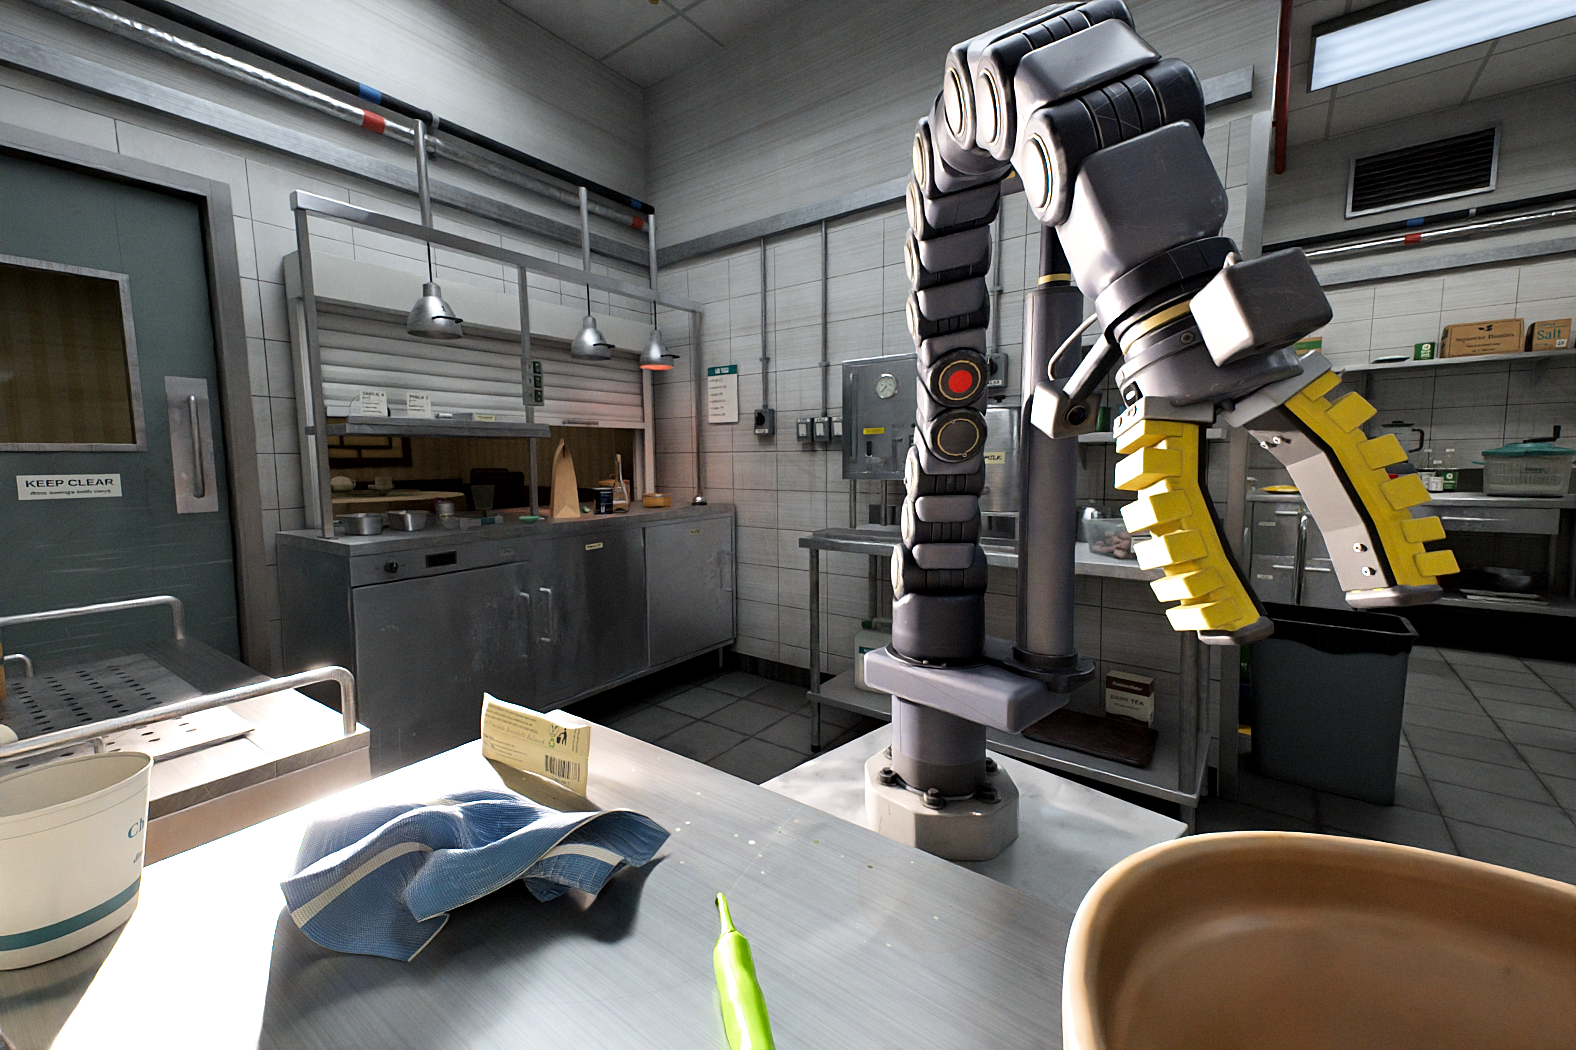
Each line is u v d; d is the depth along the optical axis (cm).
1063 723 223.3
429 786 61.0
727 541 341.6
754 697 313.9
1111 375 234.9
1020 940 41.1
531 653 245.9
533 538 250.2
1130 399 24.1
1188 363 22.1
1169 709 231.6
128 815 44.2
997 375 254.1
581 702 311.9
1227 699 221.3
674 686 330.4
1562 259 396.3
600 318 325.3
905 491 285.9
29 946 41.2
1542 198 395.5
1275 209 468.9
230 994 38.7
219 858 51.5
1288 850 29.7
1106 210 23.7
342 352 248.2
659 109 359.7
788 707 301.1
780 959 39.6
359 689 205.3
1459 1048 27.1
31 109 194.3
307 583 223.4
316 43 246.5
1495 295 412.0
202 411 227.3
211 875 49.5
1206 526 21.8
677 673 349.8
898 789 69.5
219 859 51.3
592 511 308.0
